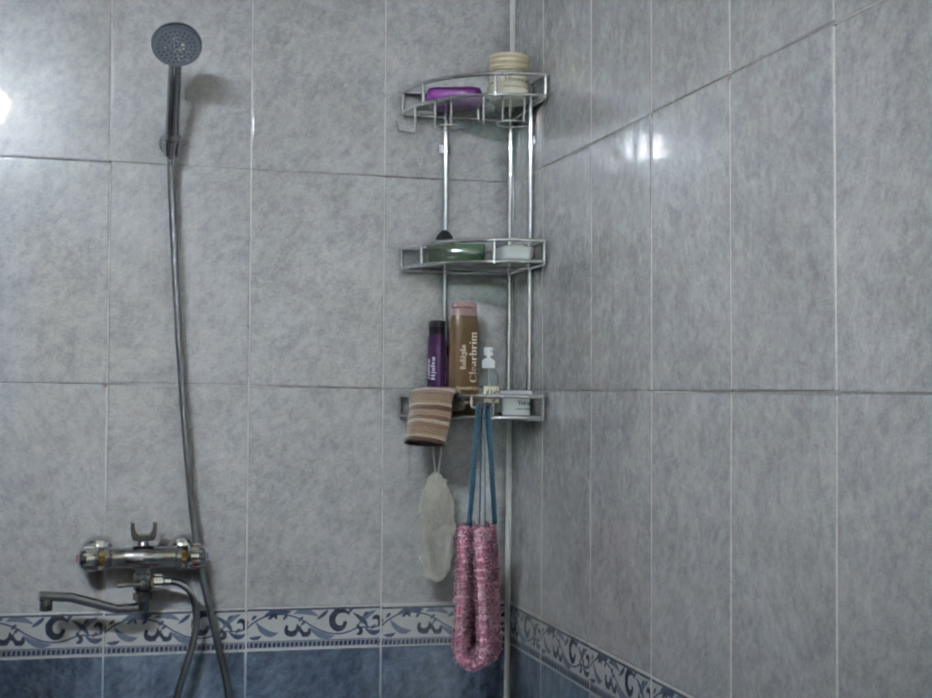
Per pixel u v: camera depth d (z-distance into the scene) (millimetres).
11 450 2381
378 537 2544
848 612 1421
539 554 2430
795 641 1528
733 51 1706
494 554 2371
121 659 2418
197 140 2478
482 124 2619
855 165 1422
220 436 2474
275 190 2513
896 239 1345
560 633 2309
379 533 2545
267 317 2502
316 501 2516
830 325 1464
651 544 1934
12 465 2380
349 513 2531
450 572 2578
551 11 2416
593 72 2198
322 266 2531
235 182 2494
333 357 2532
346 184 2547
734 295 1689
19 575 2379
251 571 2482
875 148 1385
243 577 2478
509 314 2610
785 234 1565
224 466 2474
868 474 1388
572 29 2304
